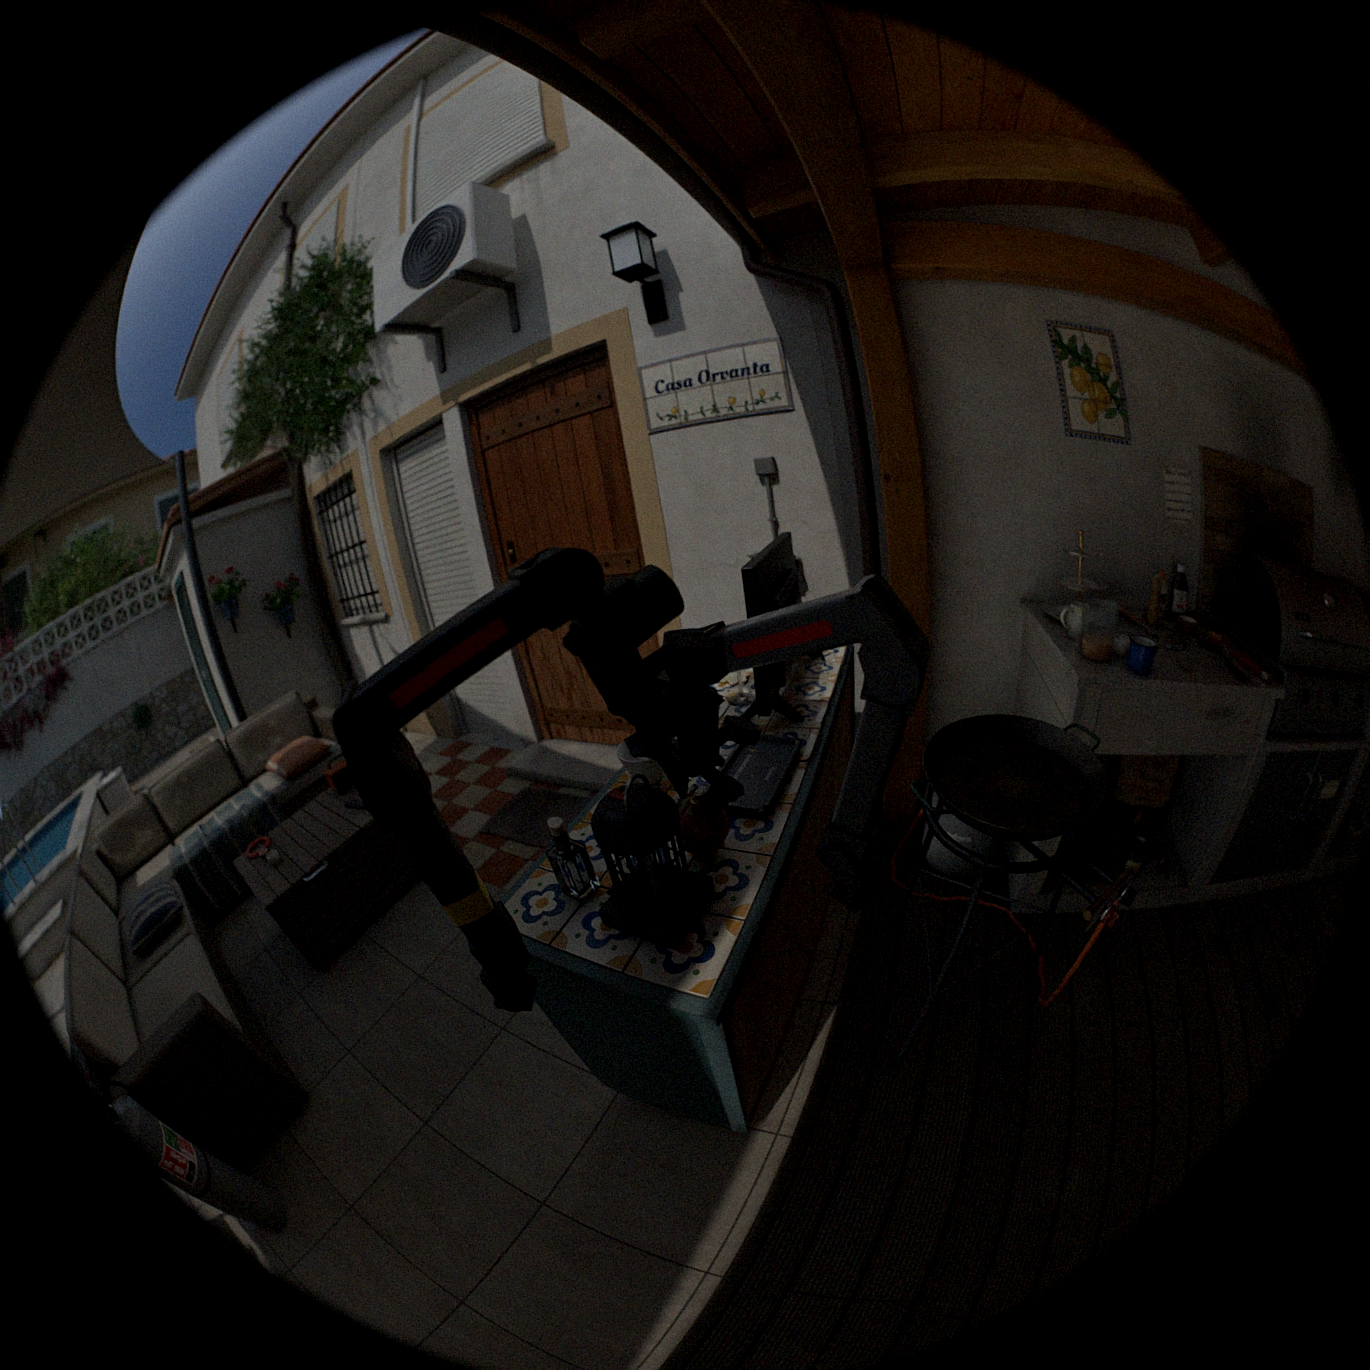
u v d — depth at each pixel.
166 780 1.651
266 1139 0.574
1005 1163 0.533
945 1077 0.849
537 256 1.549
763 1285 0.416
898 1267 0.372
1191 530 0.979
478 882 0.470
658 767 0.966
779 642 0.514
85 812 1.835
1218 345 0.522
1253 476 0.670
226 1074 0.575
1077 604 1.086
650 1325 0.318
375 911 1.674
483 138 1.169
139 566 3.840
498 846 2.133
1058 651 1.054
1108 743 0.937
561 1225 0.609
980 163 0.469
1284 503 0.590
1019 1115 0.644
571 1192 0.709
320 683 3.451
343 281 1.951
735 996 0.556
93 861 0.977
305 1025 1.122
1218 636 0.861
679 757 0.675
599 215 1.362
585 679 2.603
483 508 2.373
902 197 0.863
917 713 1.627
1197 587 1.040
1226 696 0.686
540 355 1.797
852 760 0.523
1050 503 1.273
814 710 1.165
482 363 1.922
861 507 1.454
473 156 1.256
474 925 0.465
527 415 2.037
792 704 1.214
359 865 1.631
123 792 2.691
